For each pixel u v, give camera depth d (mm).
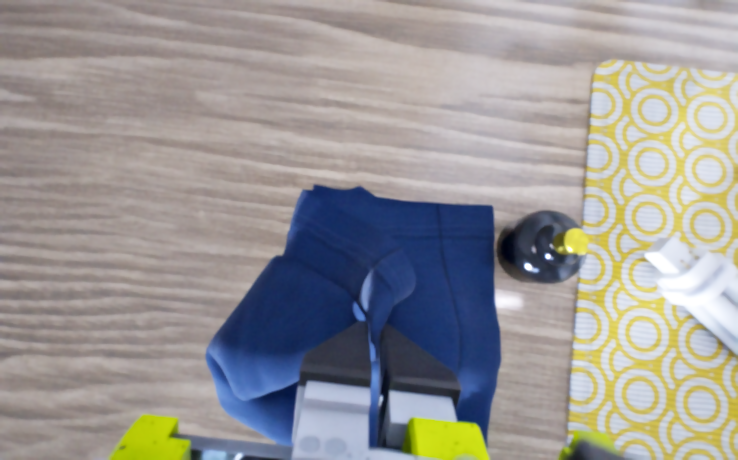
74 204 279
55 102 289
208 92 288
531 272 230
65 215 278
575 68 285
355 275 216
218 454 127
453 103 283
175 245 273
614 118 276
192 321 266
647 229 266
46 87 291
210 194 278
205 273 271
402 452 123
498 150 278
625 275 262
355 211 257
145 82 290
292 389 235
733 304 243
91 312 268
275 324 211
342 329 205
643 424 250
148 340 265
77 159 283
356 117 283
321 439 119
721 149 272
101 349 265
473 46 289
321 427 124
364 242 224
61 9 299
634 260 263
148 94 288
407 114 283
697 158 271
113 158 282
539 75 285
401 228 261
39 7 299
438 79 286
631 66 281
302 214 241
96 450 257
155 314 268
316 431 122
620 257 264
